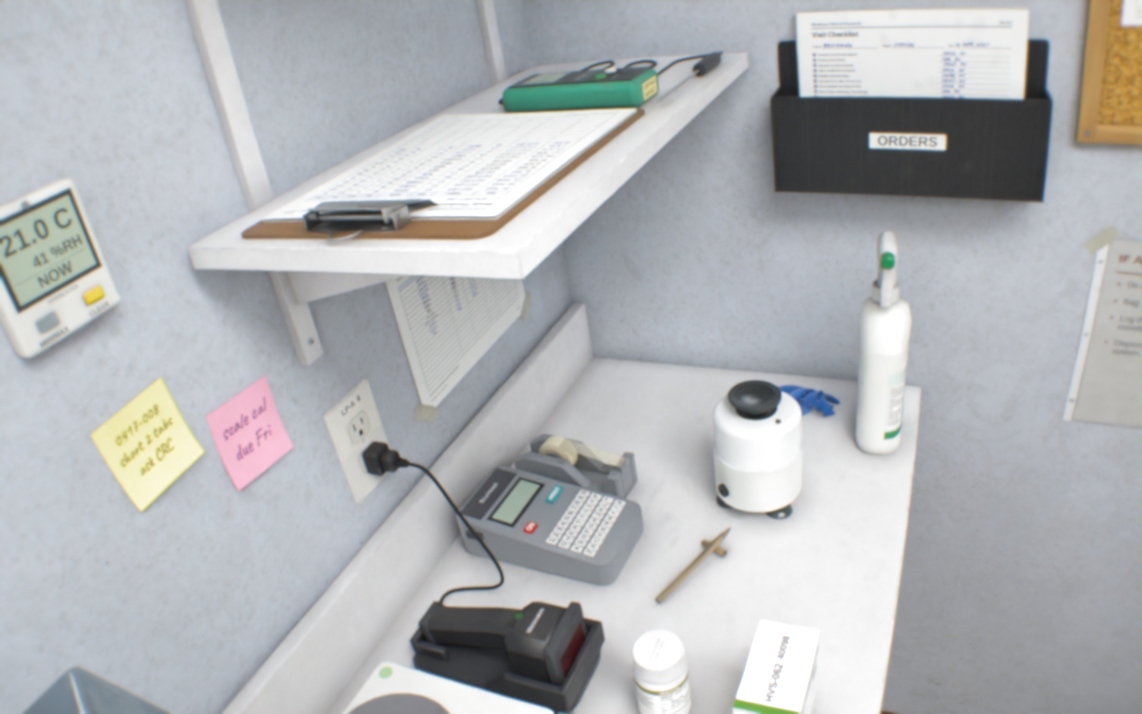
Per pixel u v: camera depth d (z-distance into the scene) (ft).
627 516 3.020
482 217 1.711
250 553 2.302
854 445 3.362
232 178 2.116
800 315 3.765
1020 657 4.302
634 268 3.997
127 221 1.823
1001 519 3.885
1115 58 2.607
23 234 1.517
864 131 2.975
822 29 2.988
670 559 2.955
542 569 2.978
